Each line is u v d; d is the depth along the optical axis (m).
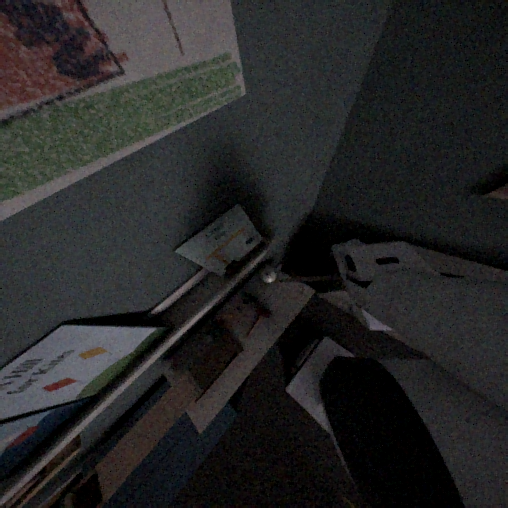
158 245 0.248
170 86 0.138
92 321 0.251
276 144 0.298
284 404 0.979
